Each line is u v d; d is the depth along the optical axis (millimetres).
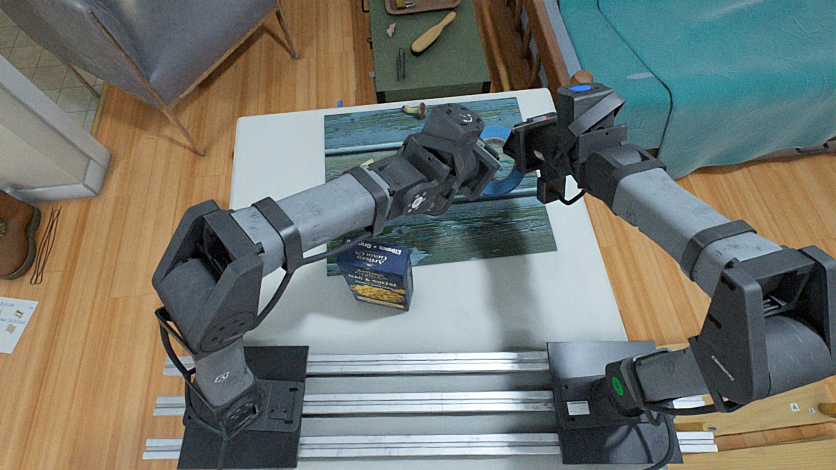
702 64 1376
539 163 708
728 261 372
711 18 1439
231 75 2082
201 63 1644
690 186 1792
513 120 1020
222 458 612
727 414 1377
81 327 1562
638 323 1550
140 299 1605
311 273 863
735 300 352
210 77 2078
